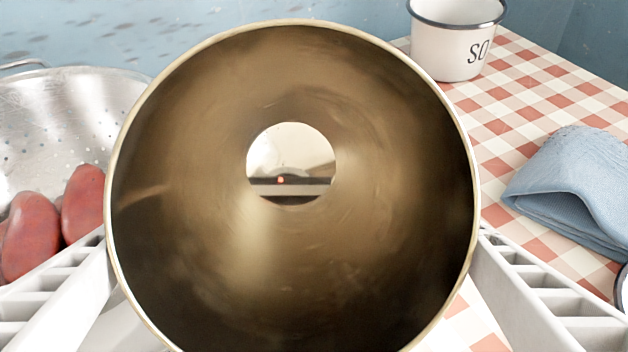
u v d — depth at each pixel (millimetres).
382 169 187
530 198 452
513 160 514
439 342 366
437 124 126
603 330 86
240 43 120
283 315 153
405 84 126
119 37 563
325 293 165
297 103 210
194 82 129
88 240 116
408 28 776
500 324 106
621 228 412
